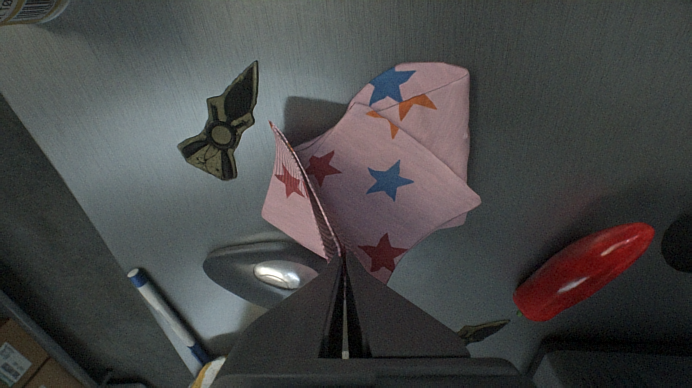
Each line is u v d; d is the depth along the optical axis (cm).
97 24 16.5
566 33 15.9
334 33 16.3
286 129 19.2
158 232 24.1
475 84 17.4
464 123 17.3
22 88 18.4
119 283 164.8
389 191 20.2
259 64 17.2
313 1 15.5
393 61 16.9
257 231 23.6
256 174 21.0
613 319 27.5
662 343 28.9
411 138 18.2
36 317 182.7
